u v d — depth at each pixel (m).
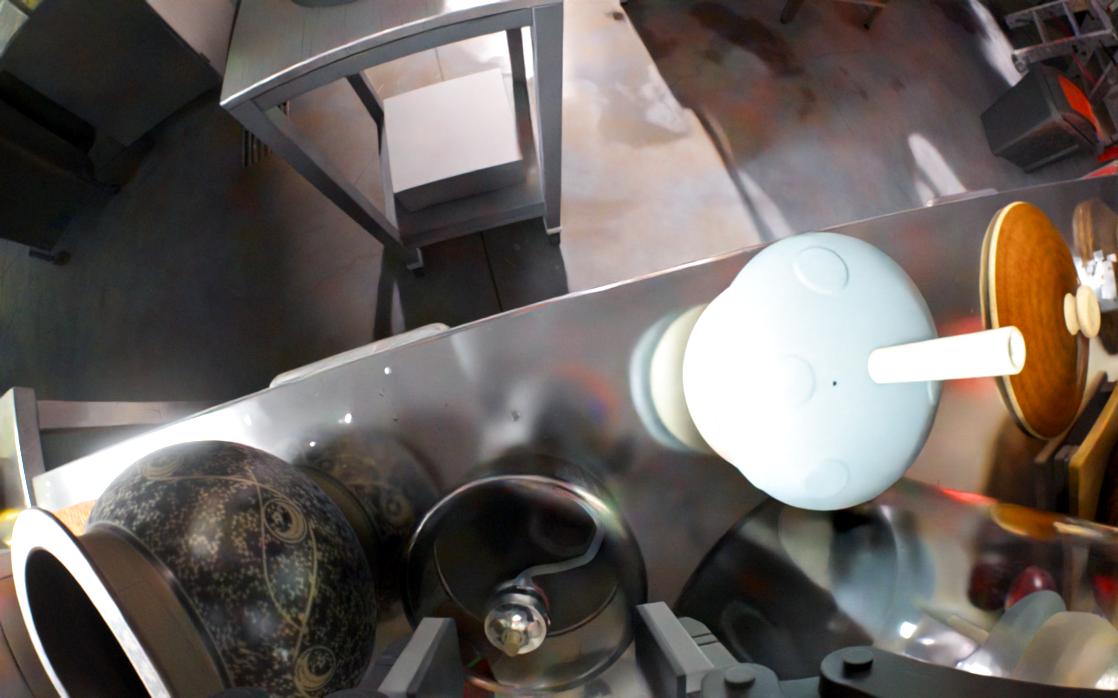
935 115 1.157
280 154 0.456
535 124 0.912
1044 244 0.182
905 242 0.201
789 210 1.112
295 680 0.094
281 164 1.119
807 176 1.122
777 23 1.173
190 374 1.068
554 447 0.192
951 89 1.173
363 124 1.128
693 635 0.079
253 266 1.094
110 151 1.139
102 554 0.068
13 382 1.054
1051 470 0.190
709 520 0.189
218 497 0.106
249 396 0.193
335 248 1.097
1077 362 0.173
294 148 0.456
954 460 0.191
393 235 0.827
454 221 0.878
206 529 0.096
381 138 0.910
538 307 0.197
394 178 0.781
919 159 1.137
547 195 0.821
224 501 0.107
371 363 0.194
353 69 0.368
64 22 0.411
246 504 0.111
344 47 0.332
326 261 1.094
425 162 0.784
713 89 1.142
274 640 0.093
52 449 1.035
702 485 0.191
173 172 1.123
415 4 0.334
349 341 1.078
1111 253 0.206
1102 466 0.164
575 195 1.110
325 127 1.128
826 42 1.171
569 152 1.120
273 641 0.093
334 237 1.100
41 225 0.856
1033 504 0.188
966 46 1.206
